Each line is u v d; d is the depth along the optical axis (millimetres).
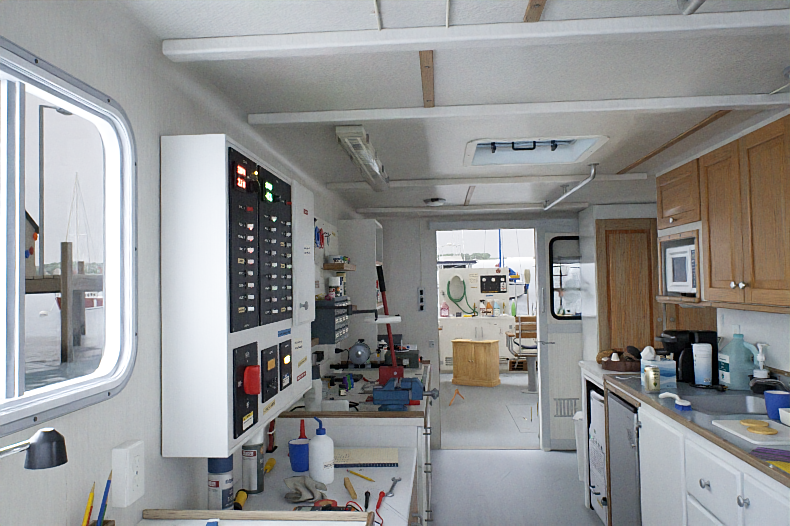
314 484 1845
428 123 2211
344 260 3768
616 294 4672
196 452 1465
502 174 3309
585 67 1654
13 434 971
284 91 1814
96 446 1203
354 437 2463
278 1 1235
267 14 1294
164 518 1370
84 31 1191
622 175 3340
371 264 4132
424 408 2616
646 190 4018
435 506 3951
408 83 1761
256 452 1875
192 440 1466
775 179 2148
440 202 4265
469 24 1361
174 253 1486
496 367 8483
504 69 1659
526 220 5249
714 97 1925
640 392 2791
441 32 1362
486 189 3845
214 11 1275
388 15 1309
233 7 1258
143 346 1401
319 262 3423
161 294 1497
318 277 3386
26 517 997
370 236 4139
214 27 1354
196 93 1728
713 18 1318
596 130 2362
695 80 1781
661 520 2492
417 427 2465
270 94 1840
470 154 2739
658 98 1939
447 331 9636
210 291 1476
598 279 4682
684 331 3092
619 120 2218
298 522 1340
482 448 5279
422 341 5332
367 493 1831
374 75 1688
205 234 1482
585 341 5056
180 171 1492
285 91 1814
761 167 2239
